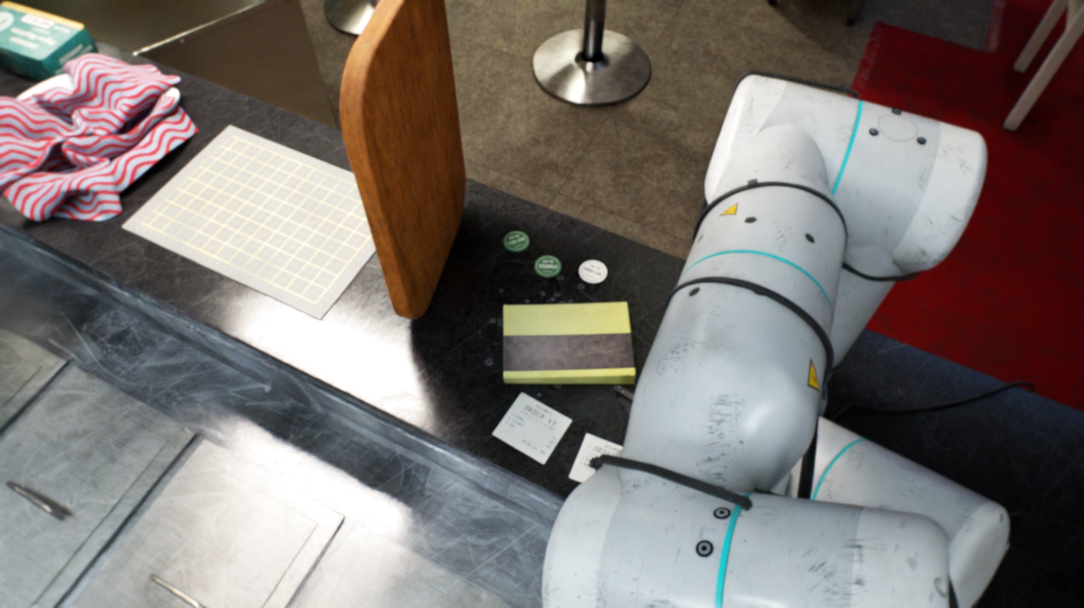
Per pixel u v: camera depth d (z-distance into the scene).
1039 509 0.816
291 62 2.064
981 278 2.272
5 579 0.909
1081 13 2.262
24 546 0.933
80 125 1.096
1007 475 0.839
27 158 1.083
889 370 0.921
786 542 0.316
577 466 0.849
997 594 0.763
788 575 0.306
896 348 0.939
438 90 0.853
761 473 0.390
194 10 1.872
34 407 1.057
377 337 0.951
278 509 0.963
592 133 2.655
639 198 2.472
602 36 2.722
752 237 0.466
